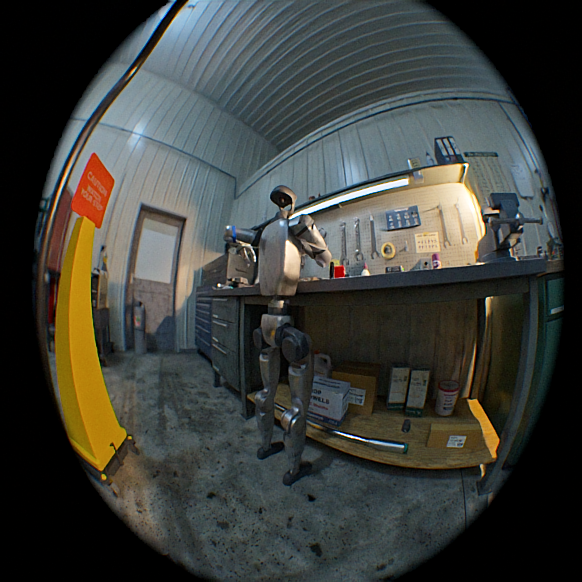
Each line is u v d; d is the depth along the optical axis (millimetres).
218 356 1333
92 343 259
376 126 1261
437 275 395
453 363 735
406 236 1055
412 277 454
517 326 242
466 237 716
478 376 505
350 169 1475
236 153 3234
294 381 604
